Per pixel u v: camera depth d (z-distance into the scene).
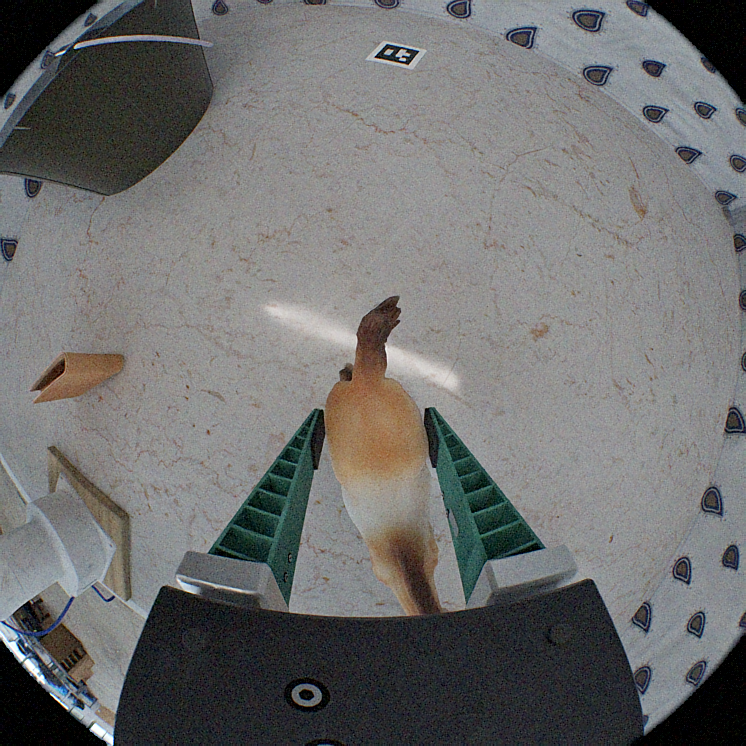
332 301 0.272
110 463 0.281
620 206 0.263
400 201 0.269
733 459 0.220
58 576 0.171
